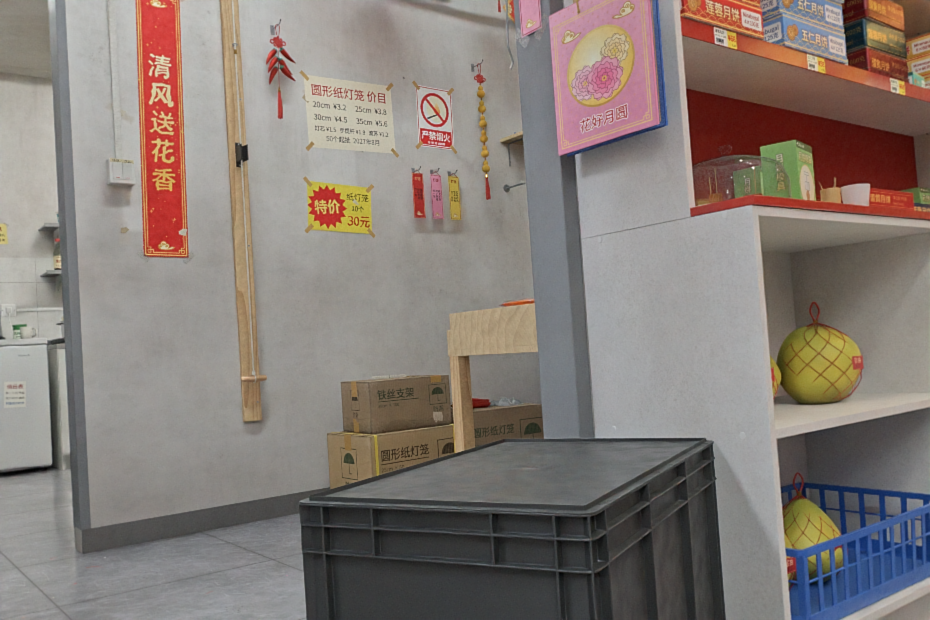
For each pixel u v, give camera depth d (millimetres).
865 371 1913
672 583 1158
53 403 5464
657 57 1423
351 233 3514
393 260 3631
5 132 5730
